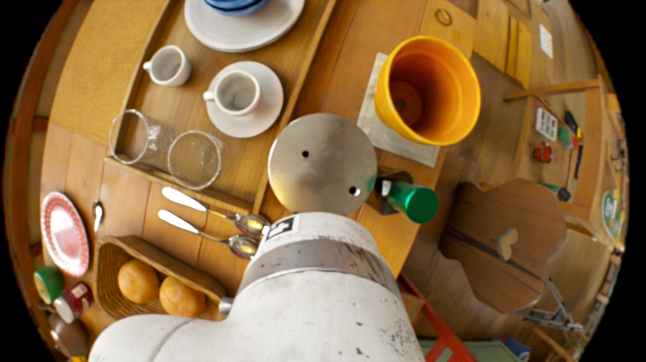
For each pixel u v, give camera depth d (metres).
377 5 0.368
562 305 1.024
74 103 0.335
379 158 0.410
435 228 0.757
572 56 1.178
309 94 0.385
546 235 0.373
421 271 1.284
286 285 0.077
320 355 0.051
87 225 0.381
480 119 1.185
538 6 1.088
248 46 0.330
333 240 0.100
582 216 0.558
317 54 0.376
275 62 0.365
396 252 0.437
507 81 1.166
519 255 0.434
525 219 0.444
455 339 0.593
